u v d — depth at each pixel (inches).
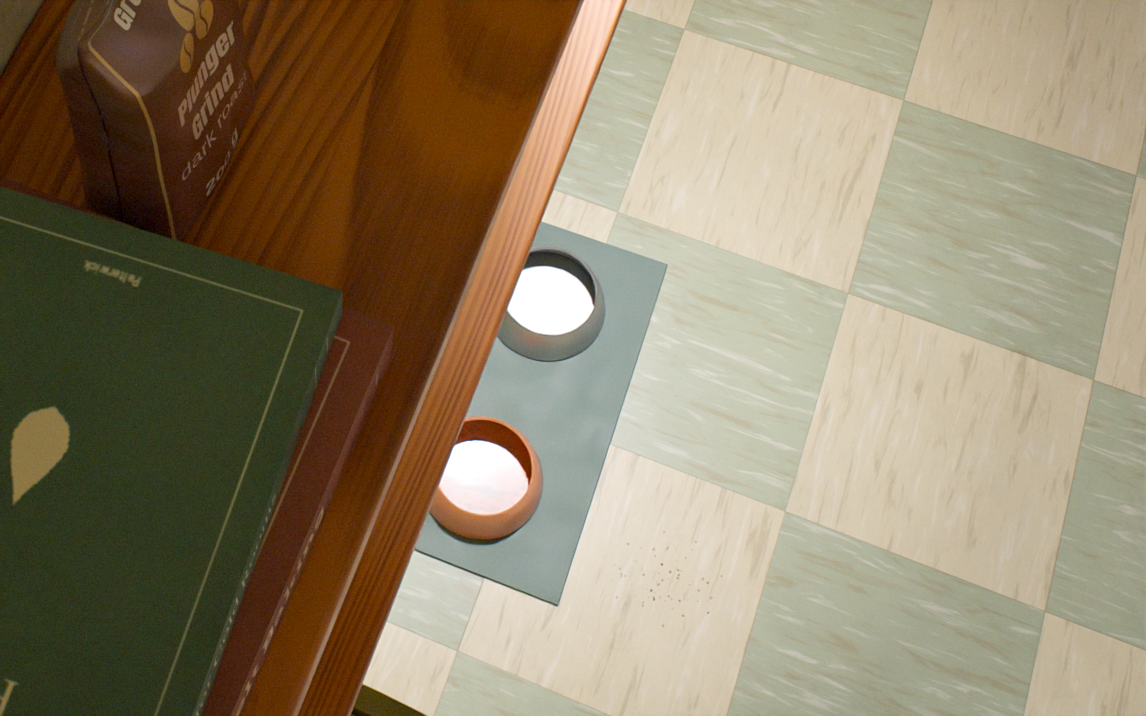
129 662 19.06
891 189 83.15
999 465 76.30
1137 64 85.94
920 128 84.70
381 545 33.27
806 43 87.36
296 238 23.59
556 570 74.71
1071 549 74.36
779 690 72.02
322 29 25.24
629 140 85.07
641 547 75.20
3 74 25.11
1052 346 78.90
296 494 20.72
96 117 20.73
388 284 23.20
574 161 84.63
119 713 18.80
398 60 24.92
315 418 21.17
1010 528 74.92
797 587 74.07
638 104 86.05
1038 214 82.17
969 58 86.53
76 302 21.22
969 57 86.55
